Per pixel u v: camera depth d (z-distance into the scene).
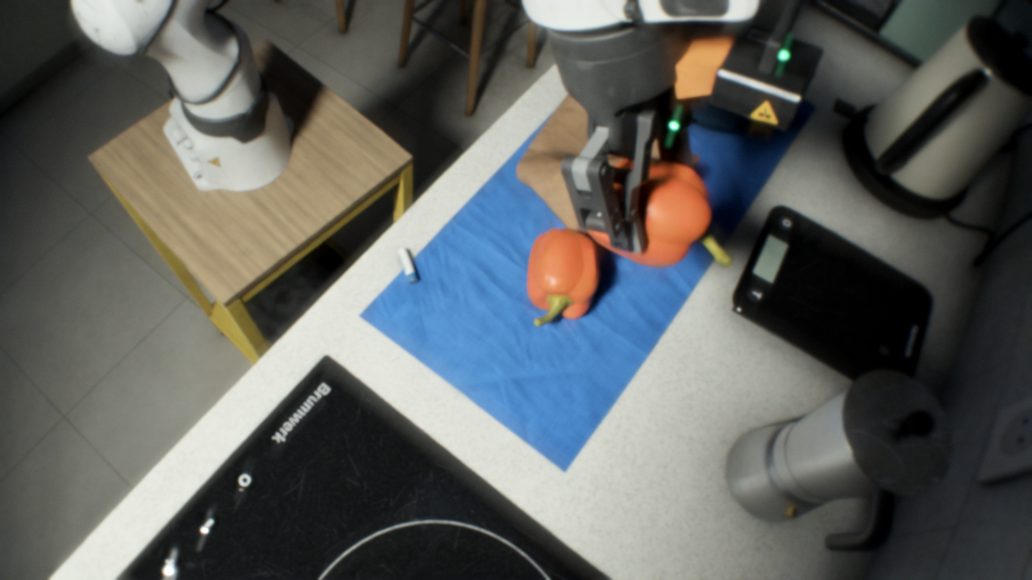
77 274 1.662
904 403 0.404
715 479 0.573
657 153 0.718
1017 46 0.526
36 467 1.447
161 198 0.896
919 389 0.413
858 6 0.800
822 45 0.819
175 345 1.582
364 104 1.914
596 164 0.322
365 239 1.717
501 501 0.558
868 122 0.707
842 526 0.555
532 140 0.730
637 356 0.621
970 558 0.416
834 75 0.795
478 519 0.551
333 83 1.949
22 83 1.904
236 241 0.867
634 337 0.629
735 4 0.230
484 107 1.916
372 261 0.662
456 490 0.561
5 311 1.614
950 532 0.459
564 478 0.572
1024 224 0.628
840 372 0.595
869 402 0.406
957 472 0.501
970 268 0.675
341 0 1.929
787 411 0.601
